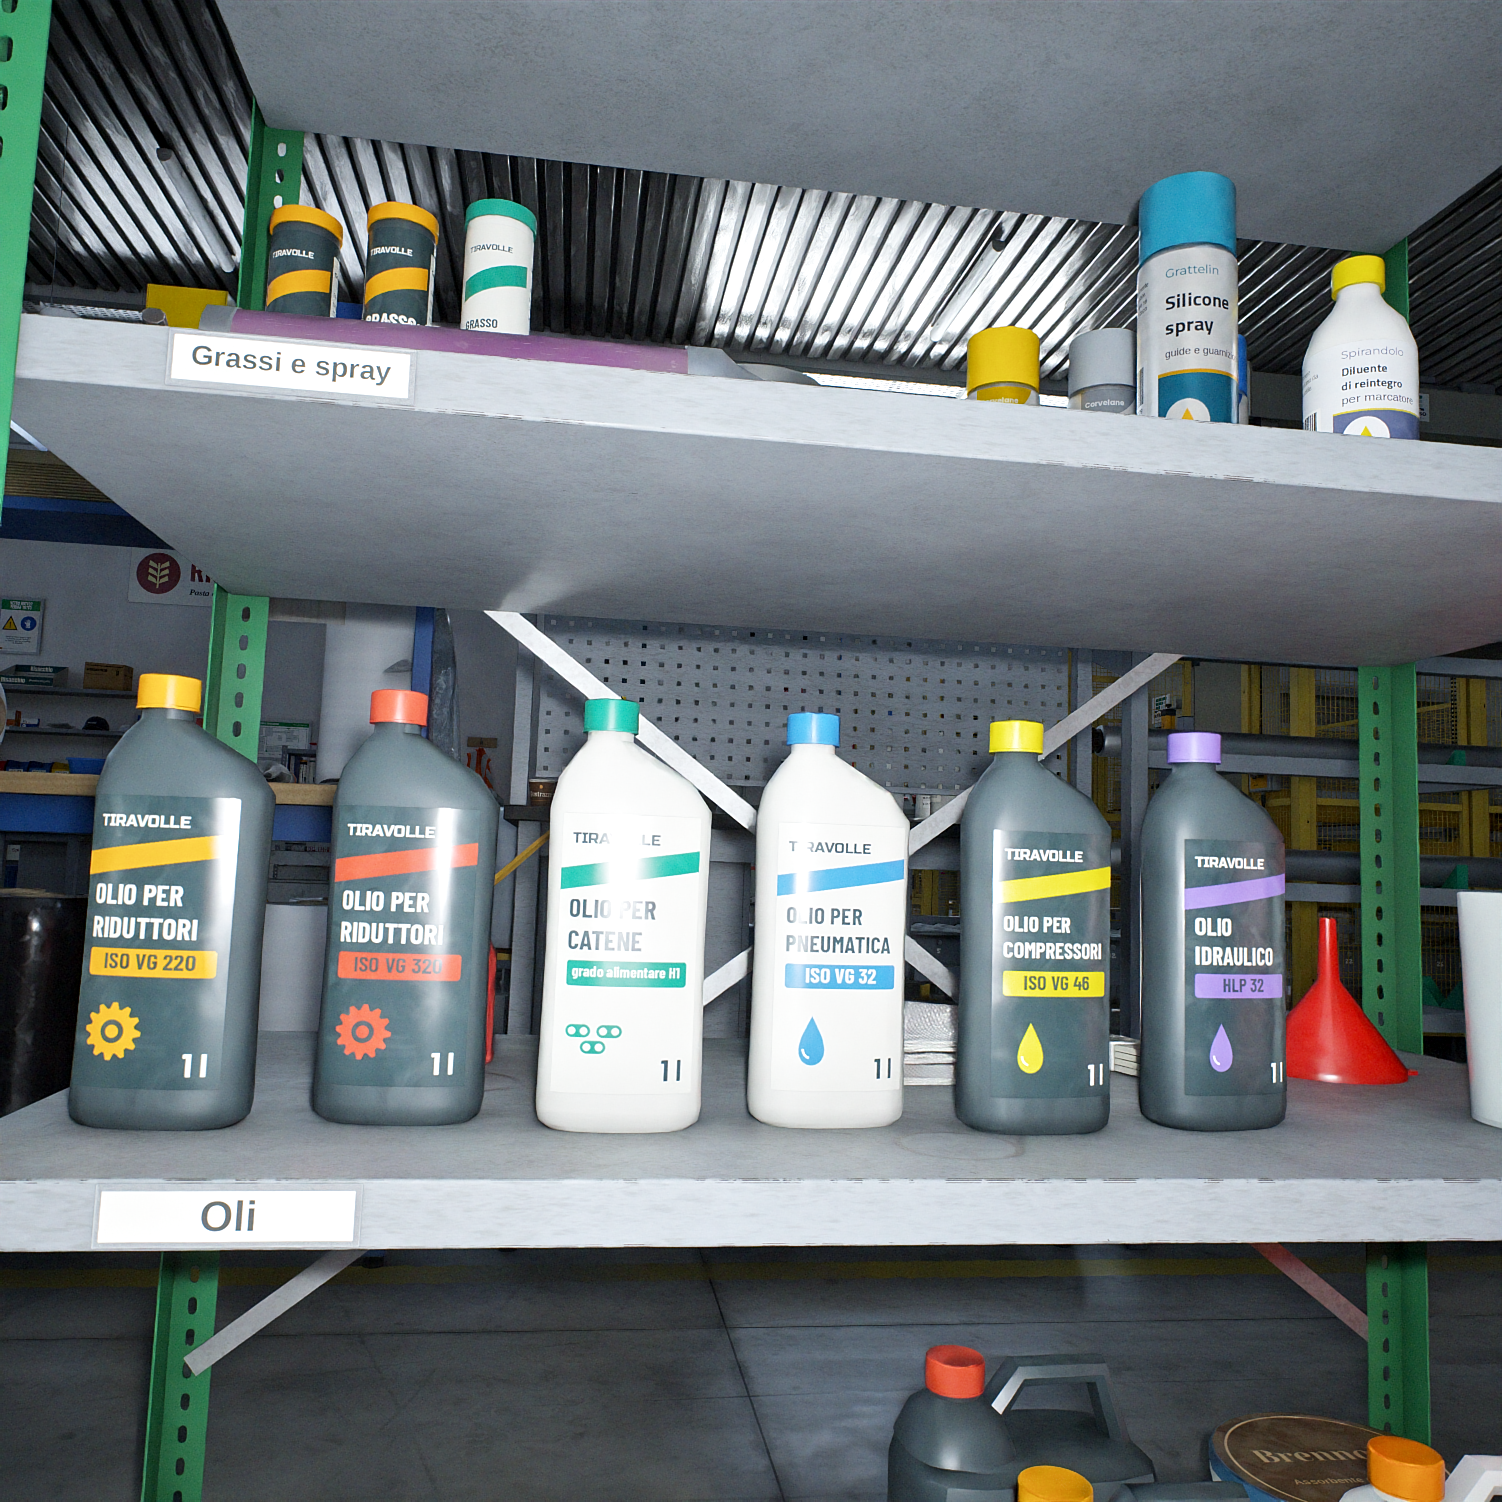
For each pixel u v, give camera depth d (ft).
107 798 2.190
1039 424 2.140
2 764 31.778
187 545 2.928
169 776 2.189
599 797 2.297
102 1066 2.135
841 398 2.092
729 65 3.259
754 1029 2.402
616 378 2.040
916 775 8.628
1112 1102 2.737
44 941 7.636
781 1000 2.359
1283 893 2.567
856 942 2.383
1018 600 3.196
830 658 8.619
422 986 2.256
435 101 3.459
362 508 2.562
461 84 3.379
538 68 3.299
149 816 2.175
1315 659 3.871
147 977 2.147
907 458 2.134
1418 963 3.783
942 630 3.623
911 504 2.399
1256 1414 3.579
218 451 2.228
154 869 2.165
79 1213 1.805
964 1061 2.404
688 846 2.315
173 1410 3.267
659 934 2.281
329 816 7.773
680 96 3.397
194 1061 2.141
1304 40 3.084
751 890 26.686
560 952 2.271
